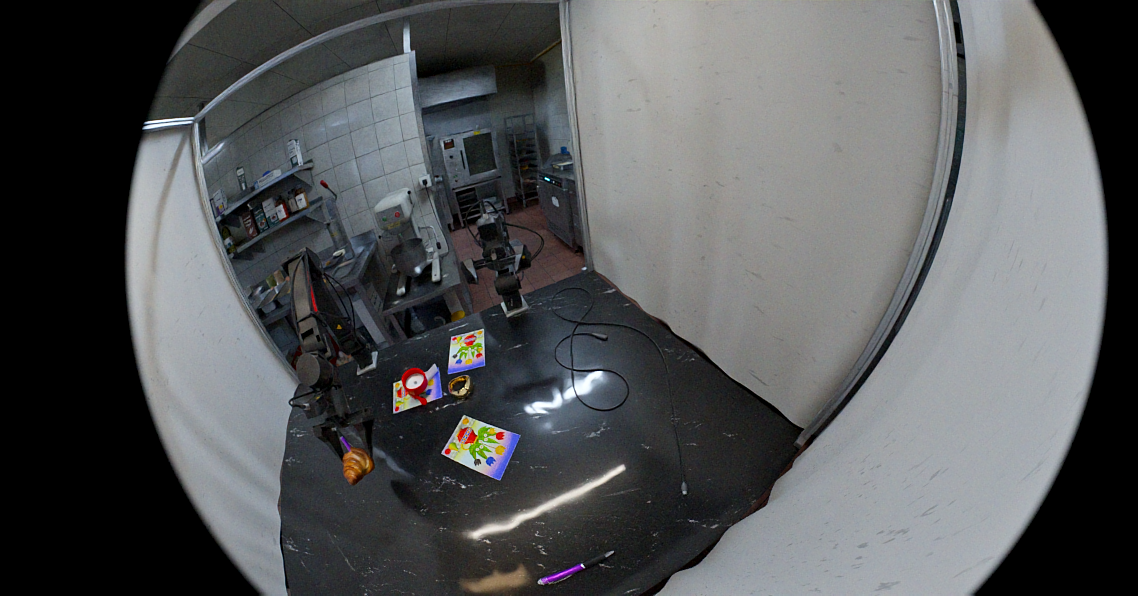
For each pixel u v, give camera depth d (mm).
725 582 101
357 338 578
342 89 1070
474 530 299
